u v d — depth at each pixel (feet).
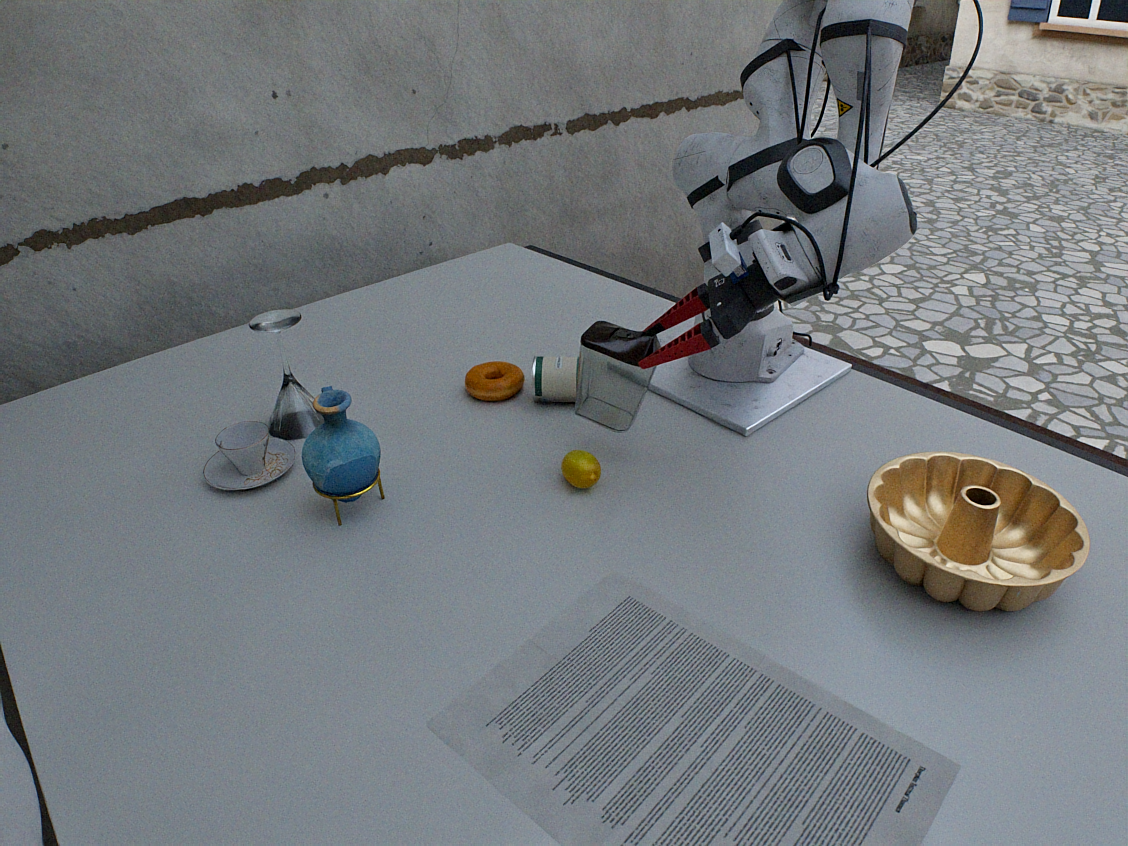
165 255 5.200
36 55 4.214
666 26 7.544
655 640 2.683
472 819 2.122
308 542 3.191
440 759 2.294
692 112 8.297
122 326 5.180
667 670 2.566
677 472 3.554
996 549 2.971
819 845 2.016
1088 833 1.980
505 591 2.917
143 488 3.552
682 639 2.683
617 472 3.568
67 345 4.973
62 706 2.460
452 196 6.639
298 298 6.026
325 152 5.707
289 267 5.873
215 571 3.044
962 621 2.696
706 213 3.870
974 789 2.128
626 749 2.307
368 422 4.018
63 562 3.100
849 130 3.271
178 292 5.361
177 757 2.298
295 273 5.926
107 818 2.112
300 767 2.272
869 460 3.588
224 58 4.954
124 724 2.402
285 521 3.316
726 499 3.368
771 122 3.562
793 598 2.836
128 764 2.272
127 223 4.947
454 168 6.541
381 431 3.937
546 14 6.543
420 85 6.017
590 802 2.158
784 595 2.851
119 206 4.872
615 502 3.374
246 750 2.323
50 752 2.302
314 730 2.388
